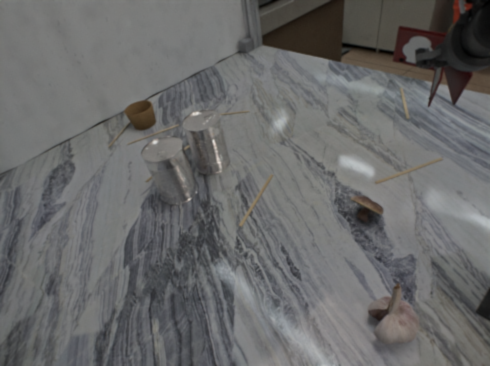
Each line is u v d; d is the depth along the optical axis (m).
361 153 0.635
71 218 0.634
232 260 0.502
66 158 0.800
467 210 0.498
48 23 0.734
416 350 0.371
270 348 0.398
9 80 0.728
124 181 0.694
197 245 0.534
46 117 0.812
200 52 1.031
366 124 0.702
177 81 1.017
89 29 0.792
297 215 0.547
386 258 0.461
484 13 0.342
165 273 0.504
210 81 0.991
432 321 0.390
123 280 0.507
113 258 0.543
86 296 0.496
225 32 1.062
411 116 0.696
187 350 0.412
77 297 0.498
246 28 1.096
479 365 0.350
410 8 2.250
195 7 0.949
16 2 0.677
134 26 0.863
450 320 0.388
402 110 0.718
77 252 0.566
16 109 0.760
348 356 0.377
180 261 0.516
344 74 0.884
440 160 0.585
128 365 0.410
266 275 0.473
